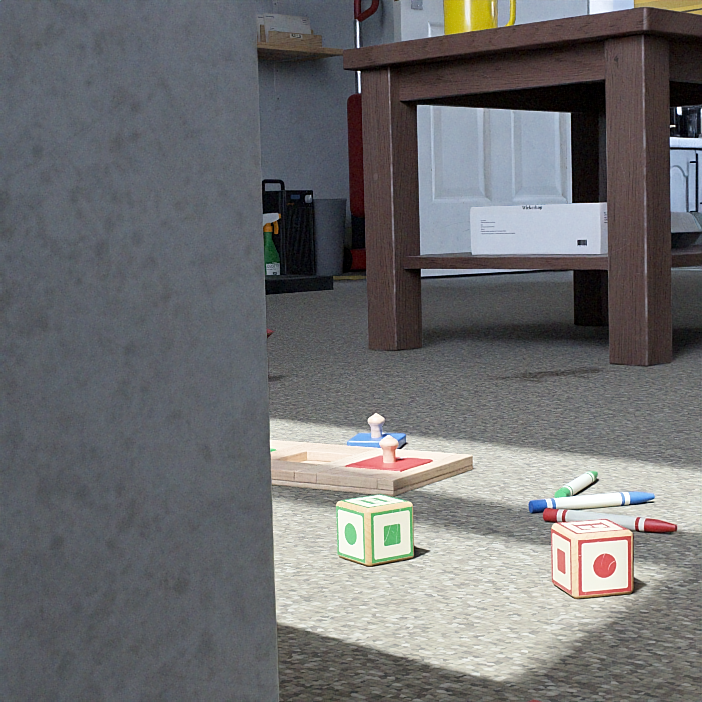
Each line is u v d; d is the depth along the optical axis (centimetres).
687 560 81.6
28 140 23.1
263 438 27.0
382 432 134.0
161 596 25.5
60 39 23.5
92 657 24.5
